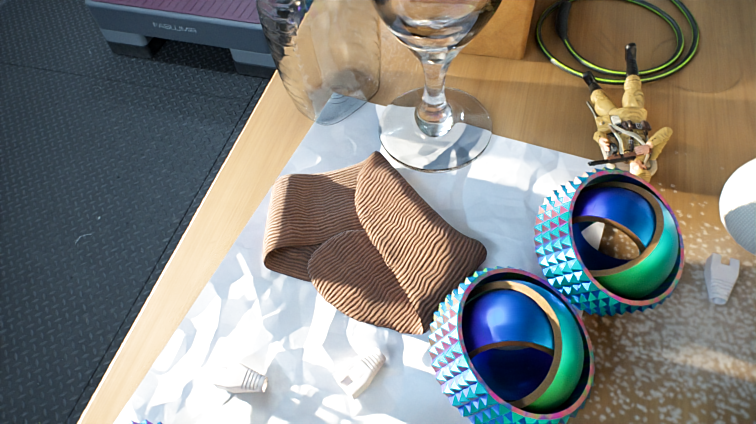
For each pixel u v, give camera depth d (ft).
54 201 4.911
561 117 1.245
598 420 0.868
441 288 0.976
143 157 5.134
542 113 1.257
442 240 1.021
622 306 0.861
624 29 1.401
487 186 1.147
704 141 1.171
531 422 0.743
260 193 1.190
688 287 0.984
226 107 5.434
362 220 1.073
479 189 1.144
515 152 1.193
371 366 0.914
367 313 0.992
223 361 0.939
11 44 6.347
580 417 0.873
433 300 0.964
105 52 6.112
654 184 1.118
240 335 0.999
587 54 1.358
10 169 5.187
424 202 1.091
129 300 4.263
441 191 1.149
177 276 1.086
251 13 5.202
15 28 6.527
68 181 5.037
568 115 1.246
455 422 0.881
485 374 0.902
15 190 5.027
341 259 1.049
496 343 0.767
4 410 3.837
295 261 1.069
